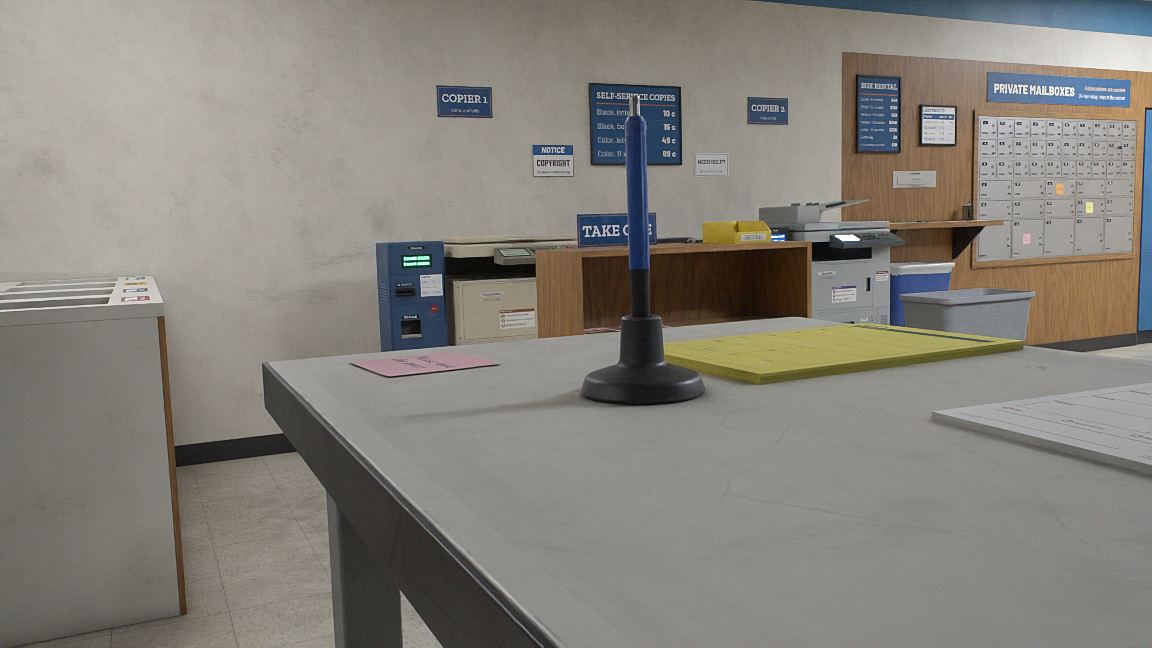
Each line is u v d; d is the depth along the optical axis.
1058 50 6.622
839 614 0.212
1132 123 7.016
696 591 0.228
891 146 6.024
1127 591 0.221
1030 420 0.386
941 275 5.886
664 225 5.360
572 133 5.064
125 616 2.594
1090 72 6.784
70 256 4.086
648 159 5.267
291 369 0.607
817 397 0.465
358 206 4.603
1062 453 0.346
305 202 4.493
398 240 4.704
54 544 2.503
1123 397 0.427
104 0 4.057
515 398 0.485
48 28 3.977
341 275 4.597
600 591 0.229
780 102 5.628
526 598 0.226
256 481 4.051
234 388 4.427
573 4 5.001
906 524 0.272
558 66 4.995
